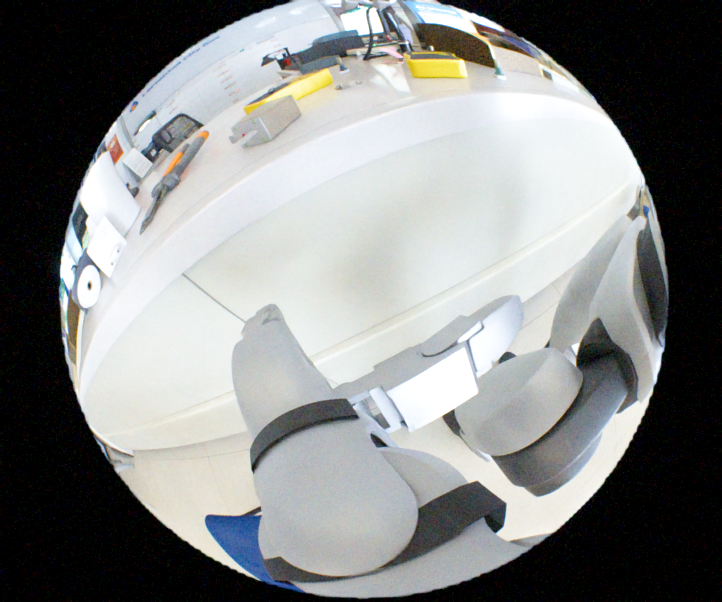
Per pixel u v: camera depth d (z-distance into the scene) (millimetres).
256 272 280
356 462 51
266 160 173
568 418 102
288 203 230
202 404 490
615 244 165
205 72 1915
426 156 238
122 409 396
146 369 324
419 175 255
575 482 411
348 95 213
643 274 71
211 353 362
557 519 312
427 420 101
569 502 350
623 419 417
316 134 172
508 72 213
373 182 245
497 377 190
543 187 332
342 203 253
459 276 448
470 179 280
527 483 112
